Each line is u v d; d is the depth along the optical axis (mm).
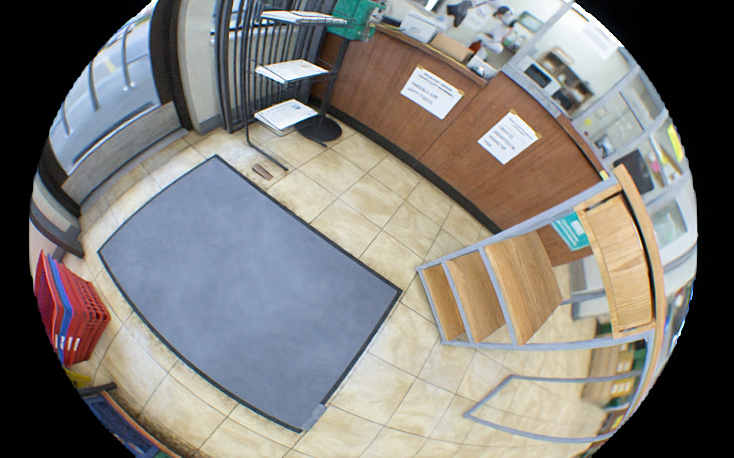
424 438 685
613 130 1573
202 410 477
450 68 783
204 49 526
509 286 629
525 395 962
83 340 262
